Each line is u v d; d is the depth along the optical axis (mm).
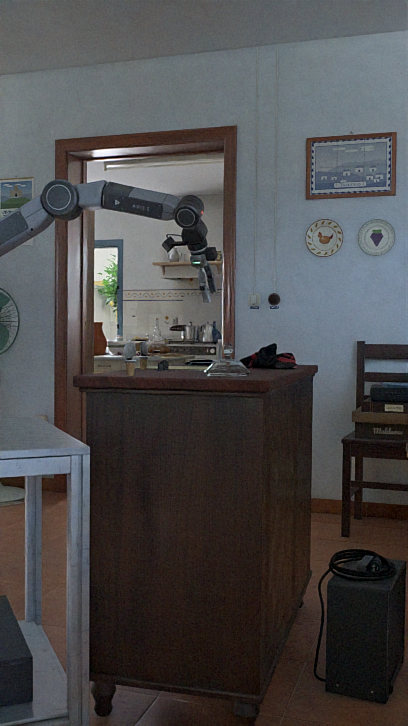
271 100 4025
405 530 3668
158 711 1877
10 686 1593
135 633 1794
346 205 3922
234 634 1730
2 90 4523
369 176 3868
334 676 1967
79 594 1560
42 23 3761
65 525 3704
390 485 3458
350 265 3926
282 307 4043
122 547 1795
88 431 1809
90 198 1627
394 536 3556
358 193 3883
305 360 4013
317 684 2032
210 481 1733
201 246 1656
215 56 4112
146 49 4094
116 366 6432
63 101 4401
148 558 1779
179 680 1769
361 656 1937
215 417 1725
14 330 4549
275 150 4021
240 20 3705
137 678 1797
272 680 2053
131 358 1796
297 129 3988
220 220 8153
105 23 3755
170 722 1824
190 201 1611
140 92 4253
